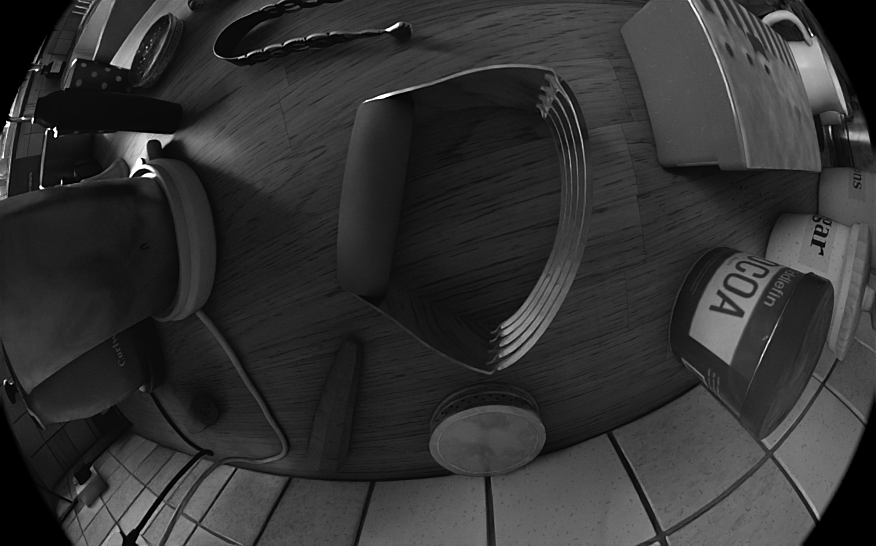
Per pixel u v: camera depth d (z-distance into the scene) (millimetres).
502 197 133
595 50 105
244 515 154
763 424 51
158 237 102
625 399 162
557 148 120
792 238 86
